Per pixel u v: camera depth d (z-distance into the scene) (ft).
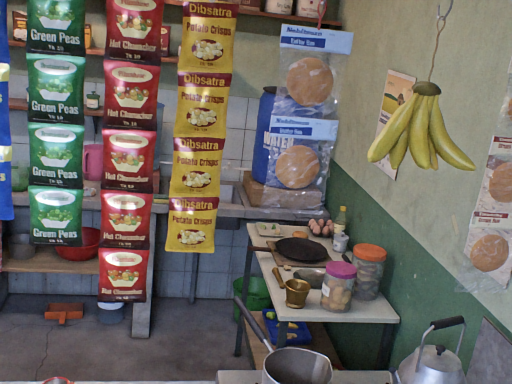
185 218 3.023
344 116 9.973
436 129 3.102
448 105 6.393
